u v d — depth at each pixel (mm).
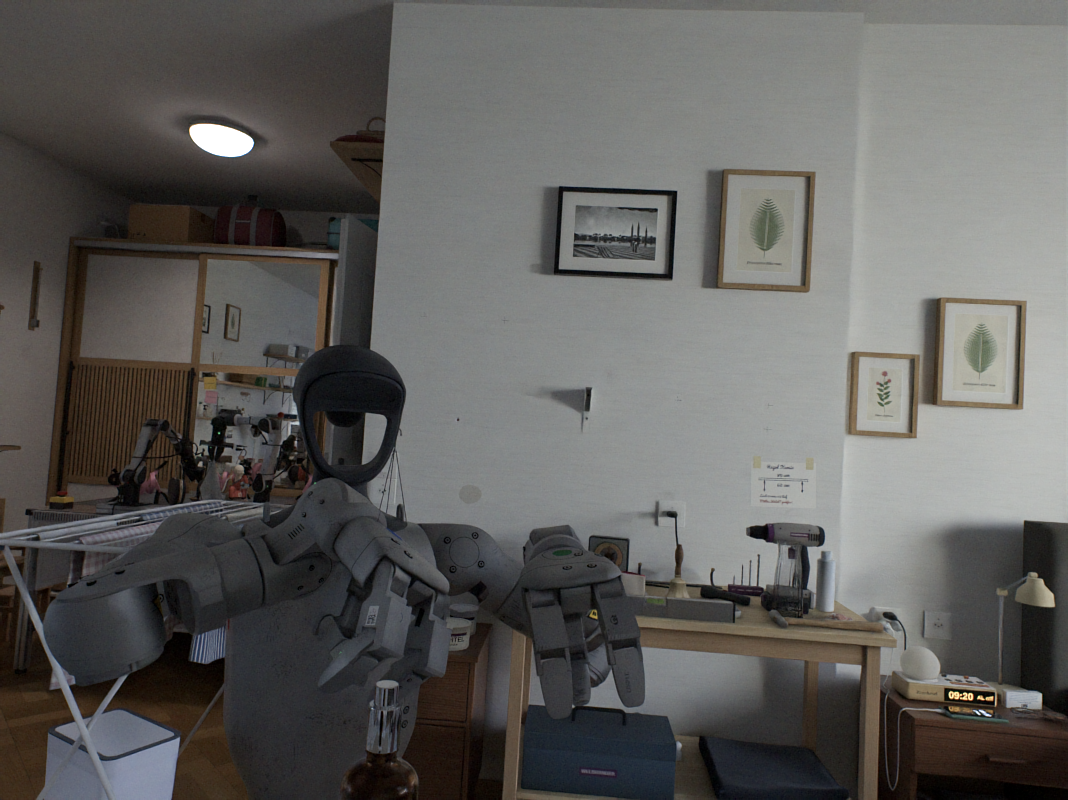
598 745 1933
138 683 3366
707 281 2481
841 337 2445
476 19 2574
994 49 2528
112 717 2019
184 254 4665
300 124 3708
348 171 4350
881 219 2521
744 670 2410
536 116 2544
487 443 2497
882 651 2450
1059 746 1996
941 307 2466
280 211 5243
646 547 2448
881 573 2463
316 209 5172
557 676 562
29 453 4423
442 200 2549
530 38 2559
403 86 2578
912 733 2033
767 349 2458
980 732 2009
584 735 1938
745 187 2468
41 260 4431
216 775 2552
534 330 2507
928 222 2512
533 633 572
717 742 2206
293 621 717
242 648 714
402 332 2534
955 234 2504
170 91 3433
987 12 2465
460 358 2518
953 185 2513
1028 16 2478
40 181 4392
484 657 2312
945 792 2318
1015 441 2459
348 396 765
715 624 1883
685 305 2481
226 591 564
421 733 2086
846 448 2490
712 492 2445
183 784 2480
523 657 1927
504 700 2451
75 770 1842
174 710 3084
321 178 4507
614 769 1928
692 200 2498
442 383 2517
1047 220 2489
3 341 4181
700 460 2452
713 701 2411
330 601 570
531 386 2498
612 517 2460
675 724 2415
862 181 2532
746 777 2022
